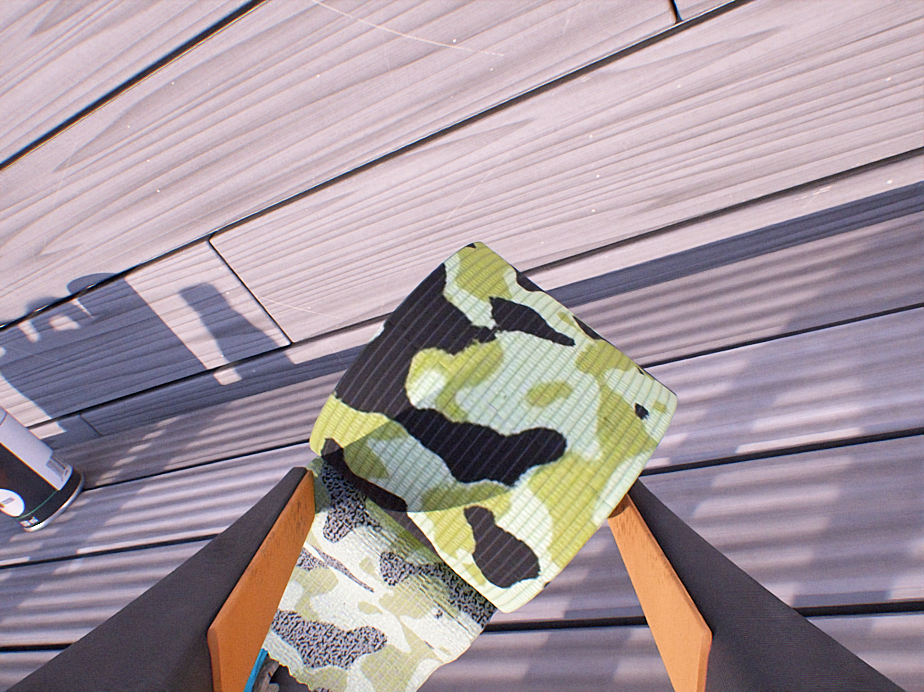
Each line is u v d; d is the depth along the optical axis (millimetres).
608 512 120
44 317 726
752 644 86
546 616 321
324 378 595
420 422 124
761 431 336
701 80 429
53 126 565
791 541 288
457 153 498
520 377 124
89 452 730
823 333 362
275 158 535
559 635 308
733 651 86
